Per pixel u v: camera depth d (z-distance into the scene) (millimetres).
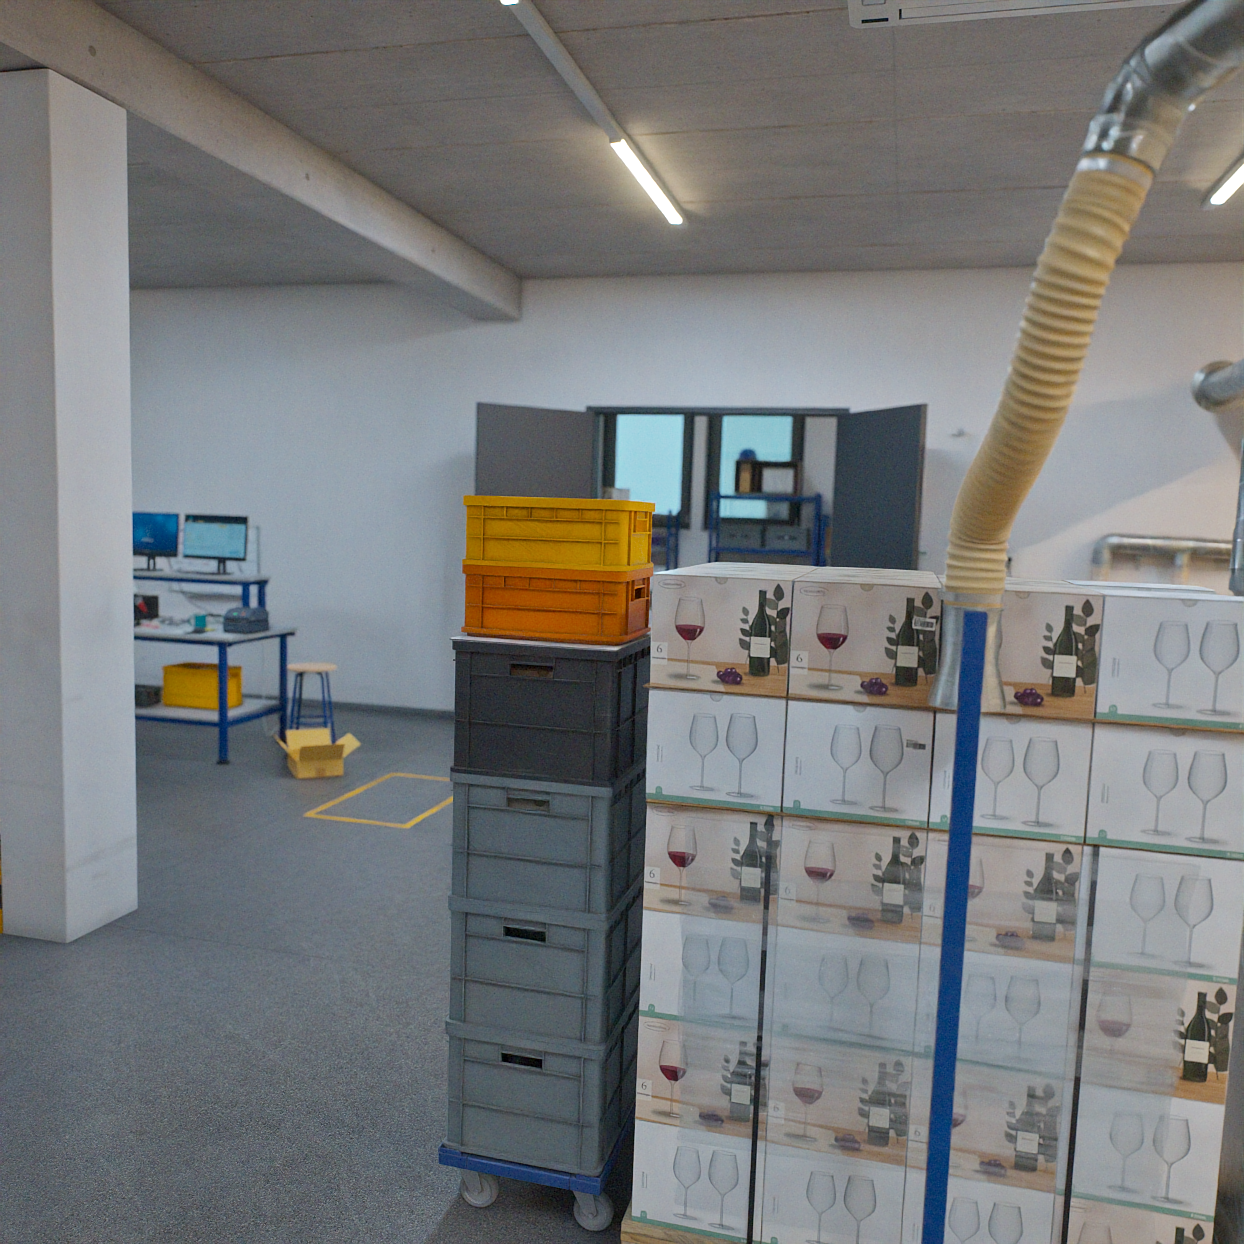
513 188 6111
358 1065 3310
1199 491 7368
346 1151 2866
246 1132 2937
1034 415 1663
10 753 4131
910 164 5480
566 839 2460
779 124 4983
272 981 3875
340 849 5398
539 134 5221
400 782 6766
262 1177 2743
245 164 4941
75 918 4182
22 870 4169
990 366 7634
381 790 6558
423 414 8770
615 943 2561
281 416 9100
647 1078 2359
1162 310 7322
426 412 8761
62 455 3978
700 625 2232
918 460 7043
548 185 6033
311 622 9210
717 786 2255
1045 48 4107
